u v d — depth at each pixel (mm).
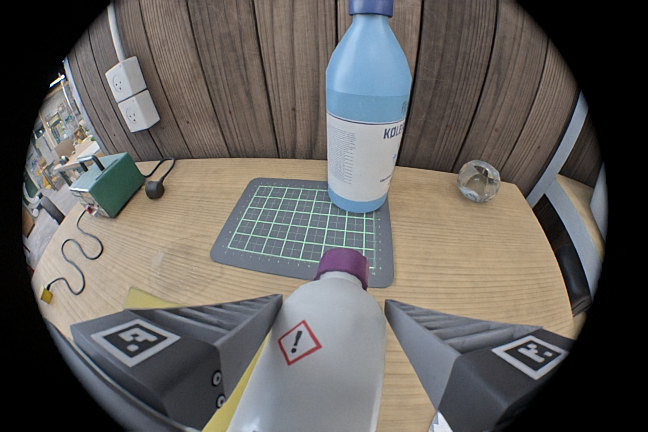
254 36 233
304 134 361
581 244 155
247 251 246
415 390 128
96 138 429
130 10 158
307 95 302
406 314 74
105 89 299
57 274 202
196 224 287
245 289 214
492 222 253
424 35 193
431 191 308
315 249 244
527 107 206
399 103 162
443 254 227
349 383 54
